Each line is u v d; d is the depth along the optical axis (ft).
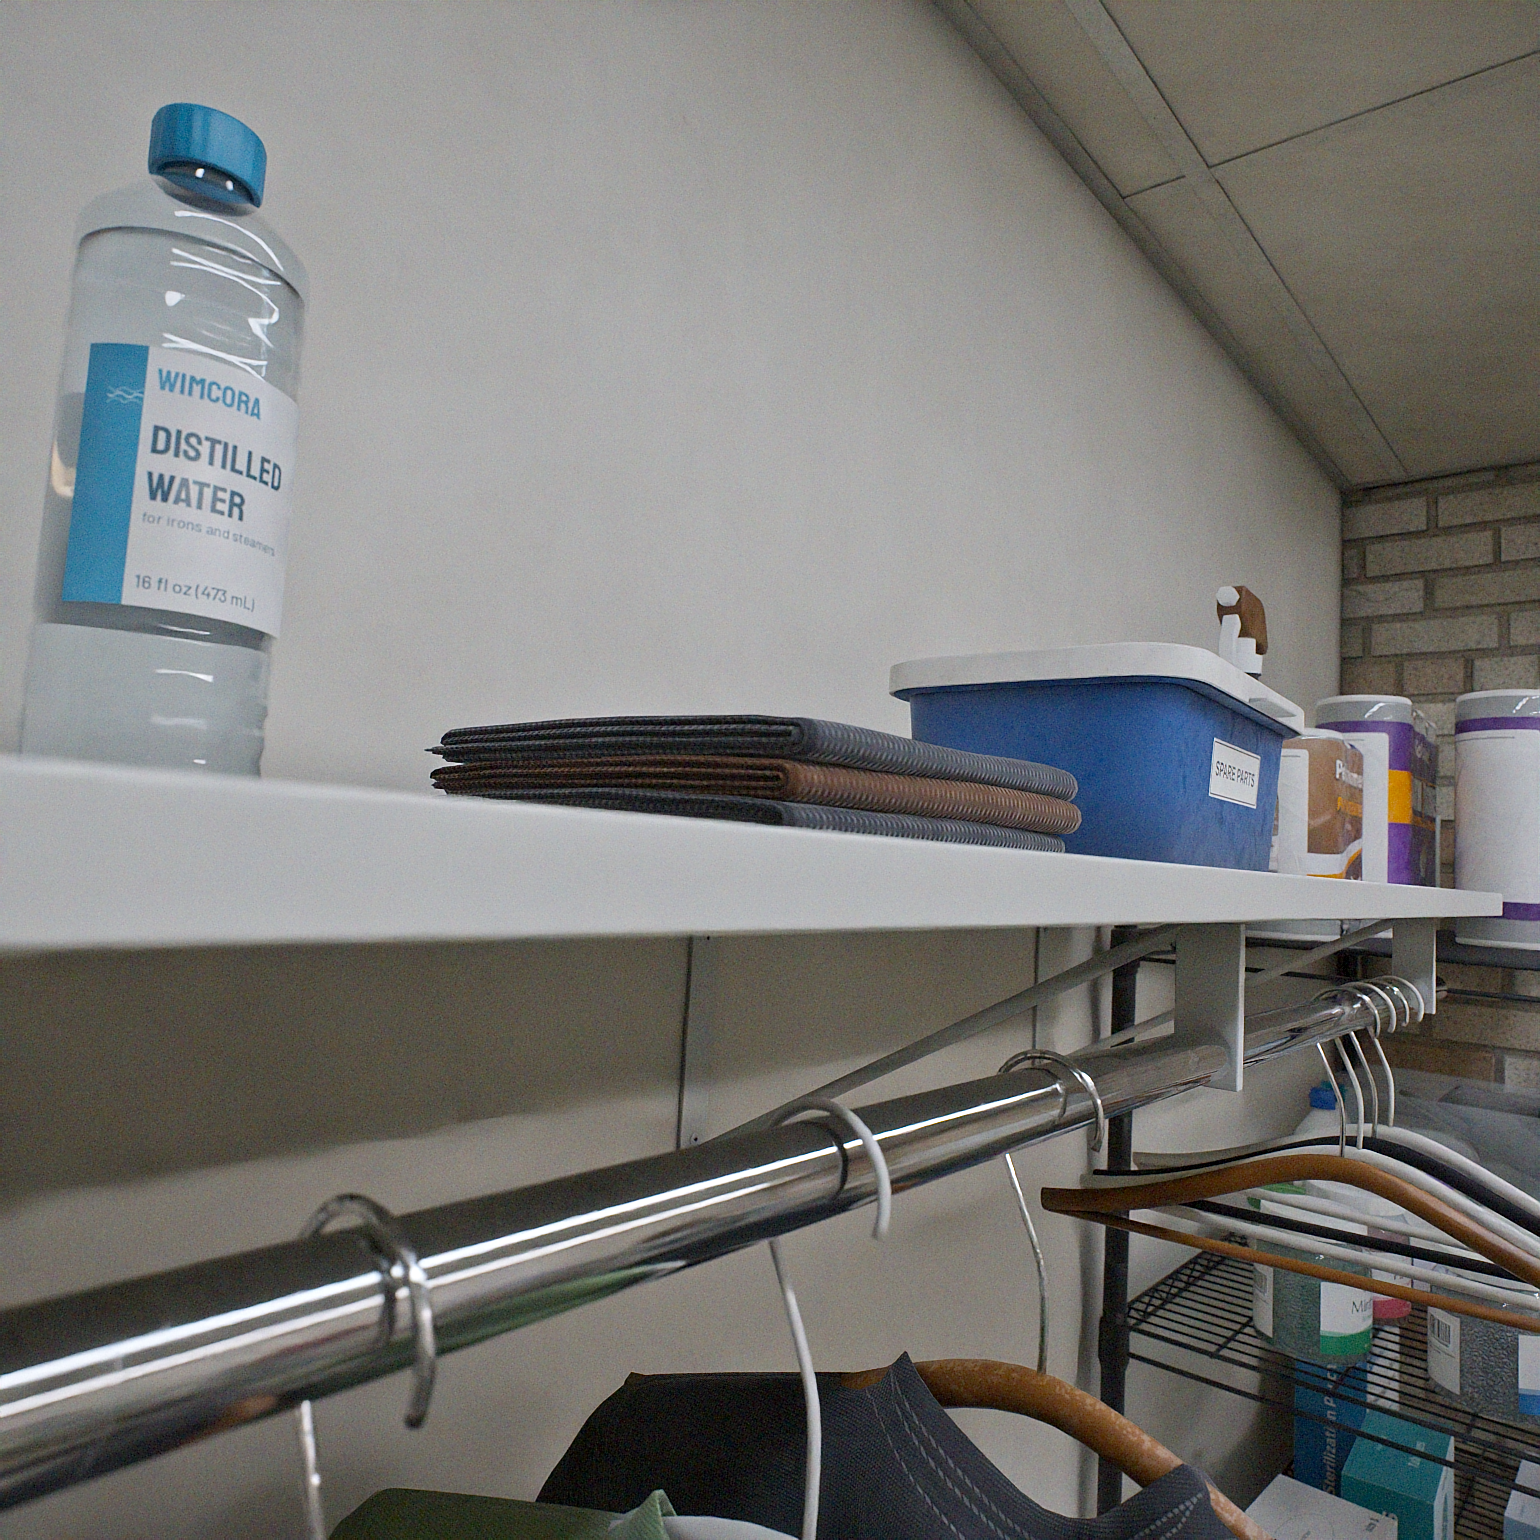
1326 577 6.581
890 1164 0.947
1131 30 3.259
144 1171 1.525
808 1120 0.935
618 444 2.219
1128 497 4.252
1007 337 3.505
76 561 0.956
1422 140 3.663
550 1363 2.060
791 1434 1.376
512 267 2.023
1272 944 3.590
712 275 2.441
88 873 0.365
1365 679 6.709
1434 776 5.032
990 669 2.171
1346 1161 2.298
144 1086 1.526
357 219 1.787
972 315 3.333
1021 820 1.495
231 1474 1.610
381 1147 1.800
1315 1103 4.956
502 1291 0.637
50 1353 0.474
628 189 2.249
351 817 0.437
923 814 1.324
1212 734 2.207
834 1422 1.349
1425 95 3.445
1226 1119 5.055
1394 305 4.699
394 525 1.832
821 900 0.673
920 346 3.104
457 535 1.926
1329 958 6.528
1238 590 3.226
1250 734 2.426
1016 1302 3.474
